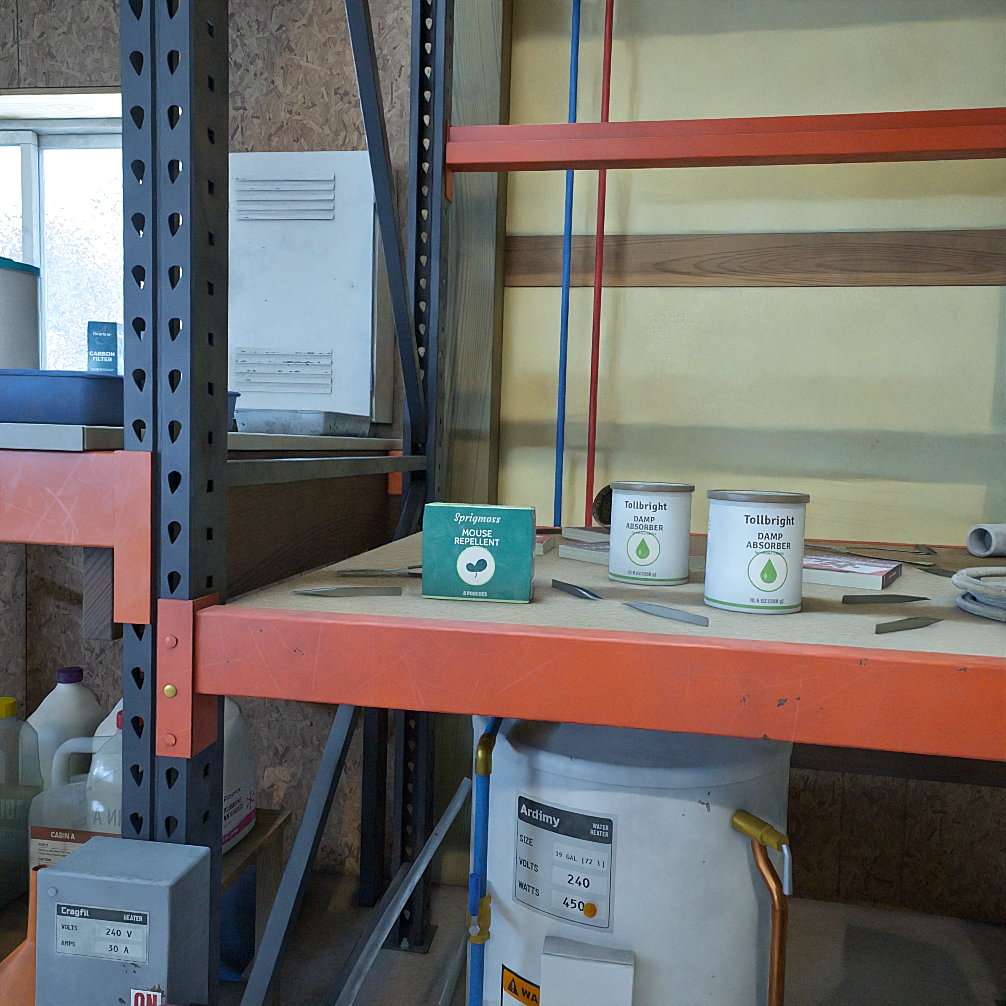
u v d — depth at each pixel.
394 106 2.097
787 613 0.964
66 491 0.881
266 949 1.191
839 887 2.196
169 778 0.963
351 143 2.119
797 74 2.091
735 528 0.963
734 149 1.738
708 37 2.118
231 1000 1.748
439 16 1.803
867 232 2.084
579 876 1.146
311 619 0.847
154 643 0.876
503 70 2.090
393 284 1.650
